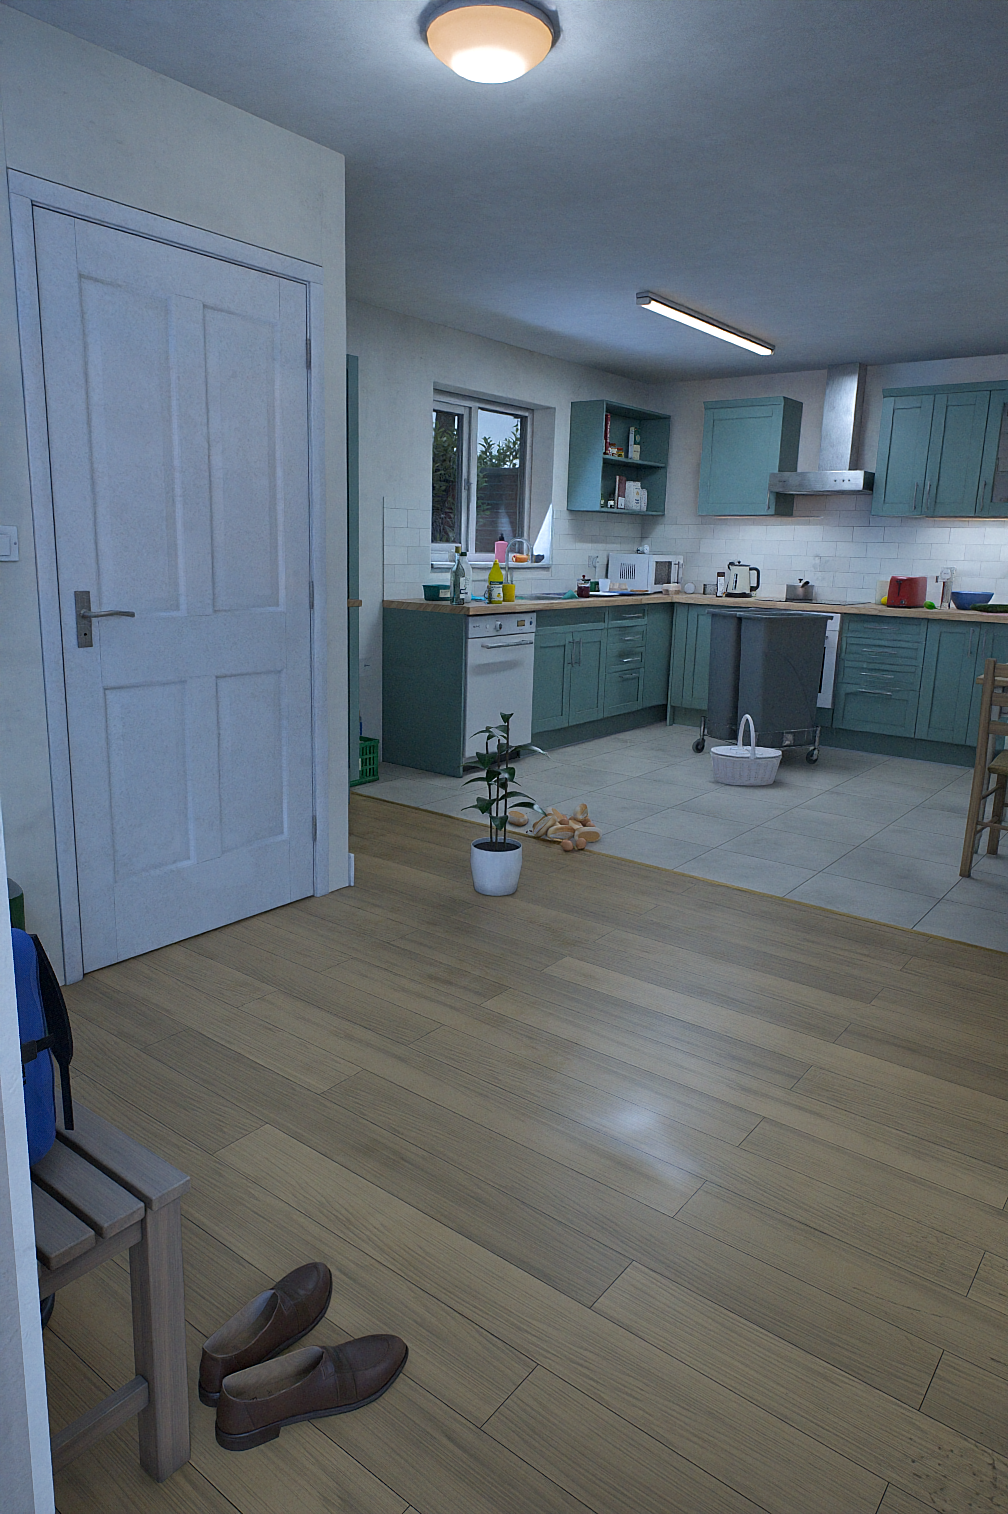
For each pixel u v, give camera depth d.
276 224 2.916
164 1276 1.263
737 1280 1.706
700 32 2.289
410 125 2.842
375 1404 1.443
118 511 2.668
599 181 3.236
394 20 2.273
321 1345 1.545
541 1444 1.387
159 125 2.588
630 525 7.323
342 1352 1.465
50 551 2.519
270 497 3.062
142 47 2.436
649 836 4.288
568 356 6.257
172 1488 1.310
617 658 6.361
